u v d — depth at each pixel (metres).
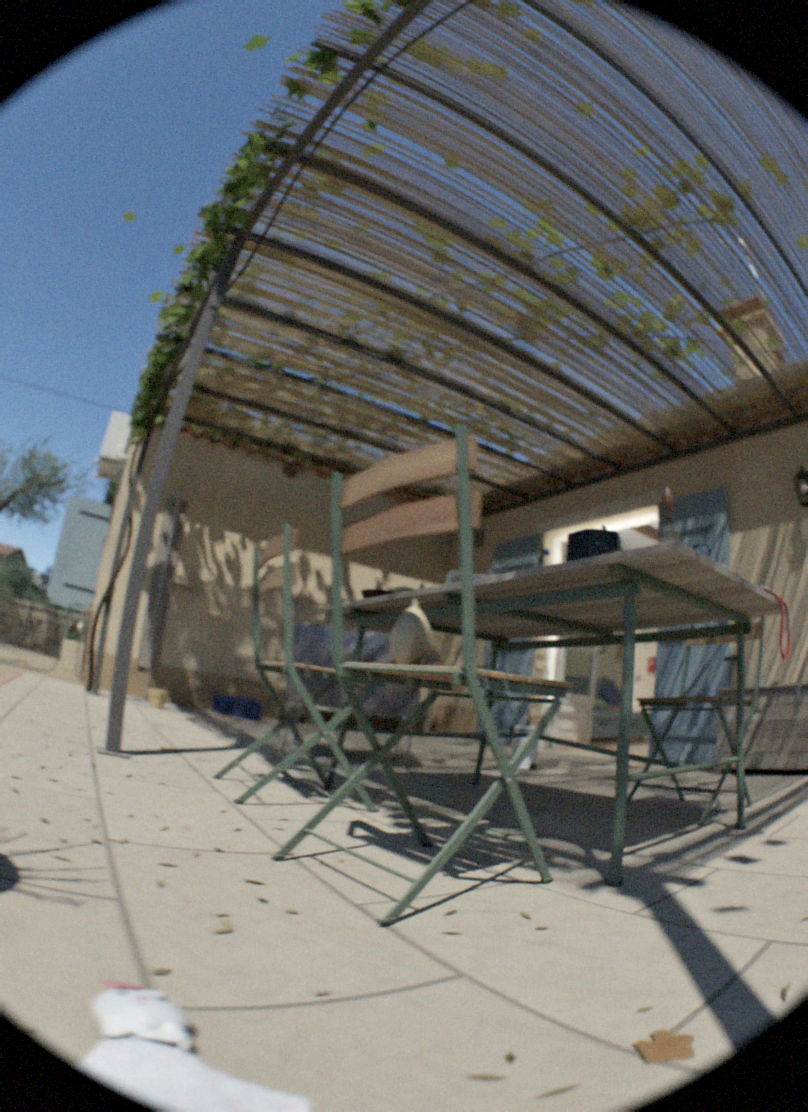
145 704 4.107
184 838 1.030
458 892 0.946
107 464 5.358
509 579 1.449
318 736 1.635
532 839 0.979
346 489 1.245
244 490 5.561
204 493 5.324
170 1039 0.288
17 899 0.488
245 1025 0.386
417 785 2.338
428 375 3.711
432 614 1.818
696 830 1.420
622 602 1.567
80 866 0.698
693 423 3.859
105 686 4.514
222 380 4.017
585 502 5.156
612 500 4.865
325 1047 0.371
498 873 1.081
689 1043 0.317
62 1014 0.289
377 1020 0.441
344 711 1.690
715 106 1.230
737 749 1.440
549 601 1.393
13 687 2.810
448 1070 0.340
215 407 4.475
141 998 0.331
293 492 5.856
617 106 1.424
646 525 5.811
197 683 5.008
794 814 1.415
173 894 0.713
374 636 2.954
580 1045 0.369
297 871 0.974
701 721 3.514
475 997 0.509
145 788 1.393
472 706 5.868
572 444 4.465
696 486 4.076
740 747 1.435
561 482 5.495
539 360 3.432
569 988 0.518
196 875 0.829
